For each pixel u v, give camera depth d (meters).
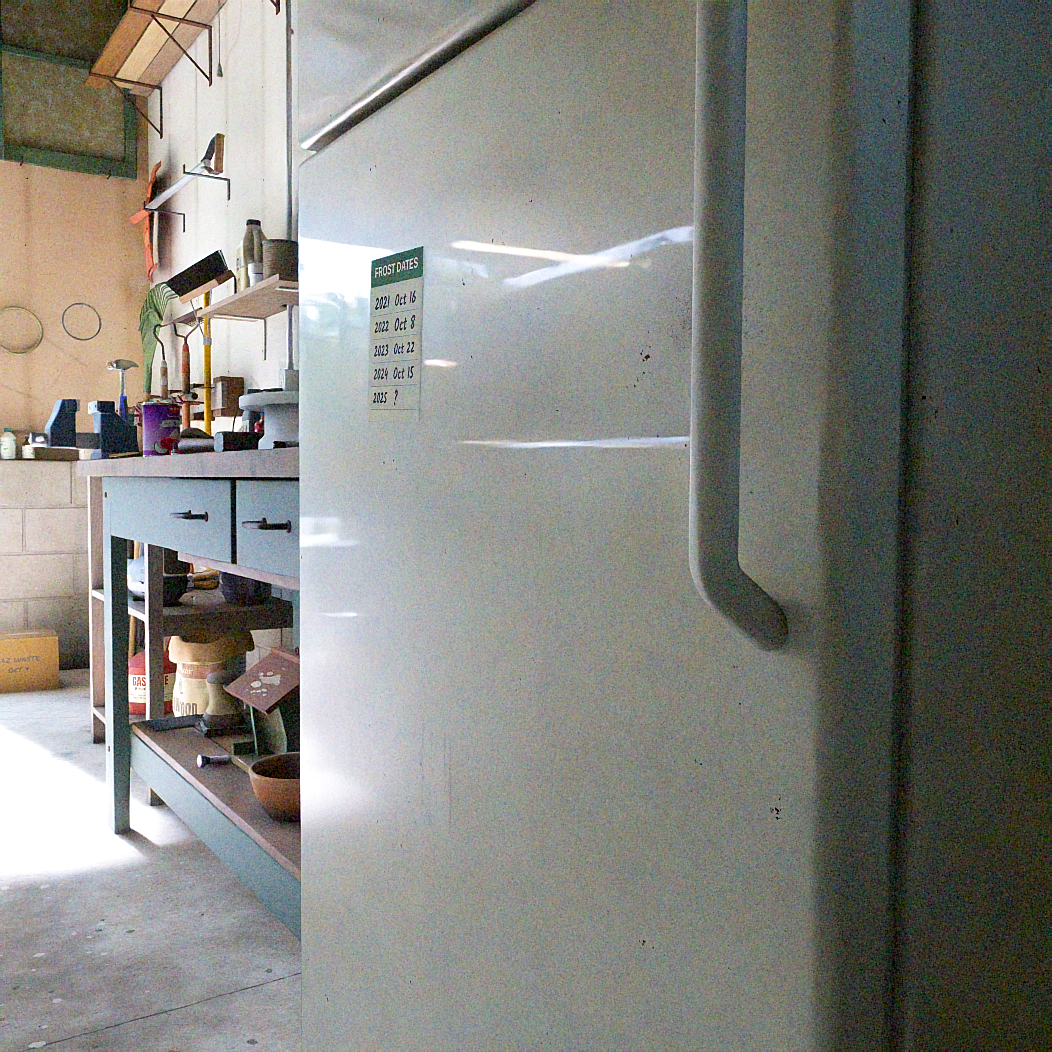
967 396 0.545
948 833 0.553
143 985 1.778
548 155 0.688
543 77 0.691
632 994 0.632
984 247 0.547
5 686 4.163
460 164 0.786
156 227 4.761
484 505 0.767
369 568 0.939
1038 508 0.584
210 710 2.429
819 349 0.500
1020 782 0.586
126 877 2.256
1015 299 0.563
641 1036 0.625
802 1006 0.518
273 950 1.913
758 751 0.540
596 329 0.648
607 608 0.645
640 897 0.624
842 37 0.488
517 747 0.736
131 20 3.955
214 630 2.814
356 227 0.947
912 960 0.543
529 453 0.715
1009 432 0.566
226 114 3.868
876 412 0.507
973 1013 0.572
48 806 2.738
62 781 2.963
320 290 1.022
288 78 3.255
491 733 0.765
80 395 4.746
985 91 0.541
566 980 0.691
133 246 4.841
